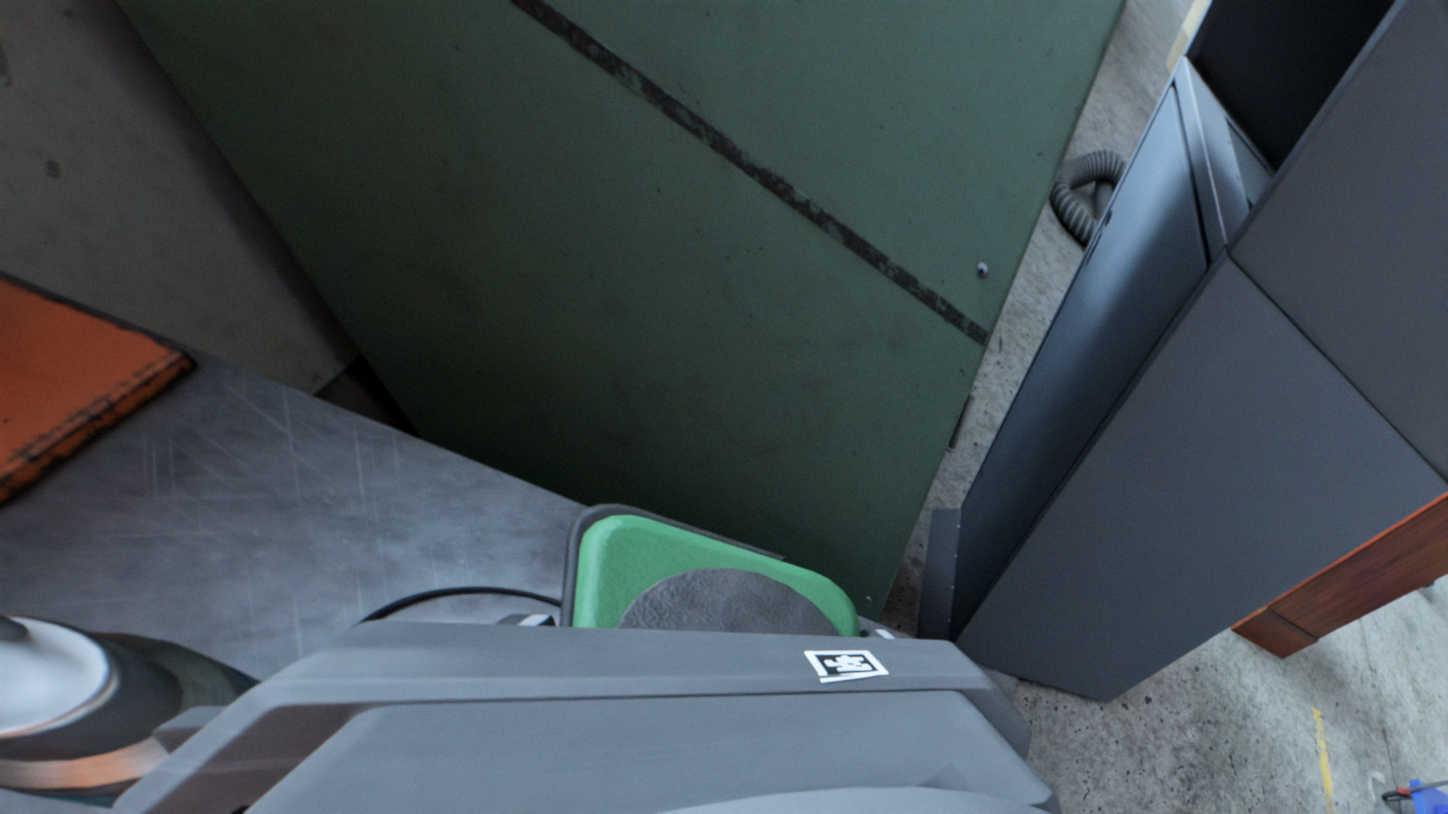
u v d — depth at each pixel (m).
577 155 0.332
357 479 0.308
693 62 0.290
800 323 0.411
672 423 0.507
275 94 0.320
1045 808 0.068
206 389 0.286
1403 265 0.562
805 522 0.612
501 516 0.341
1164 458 0.798
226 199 0.388
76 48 0.308
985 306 0.386
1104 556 1.012
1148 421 0.740
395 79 0.309
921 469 0.526
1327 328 0.622
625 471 0.569
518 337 0.444
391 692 0.056
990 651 1.370
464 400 0.508
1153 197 0.756
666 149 0.325
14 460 0.239
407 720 0.054
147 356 0.271
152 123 0.344
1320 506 0.884
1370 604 2.113
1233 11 0.728
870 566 0.673
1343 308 0.602
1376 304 0.597
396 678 0.056
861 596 0.736
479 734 0.054
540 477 0.591
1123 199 0.863
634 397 0.485
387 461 0.318
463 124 0.324
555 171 0.340
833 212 0.345
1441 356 0.650
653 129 0.317
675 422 0.506
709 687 0.072
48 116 0.306
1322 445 0.772
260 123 0.334
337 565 0.292
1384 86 0.443
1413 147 0.477
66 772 0.184
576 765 0.053
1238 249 0.551
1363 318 0.611
